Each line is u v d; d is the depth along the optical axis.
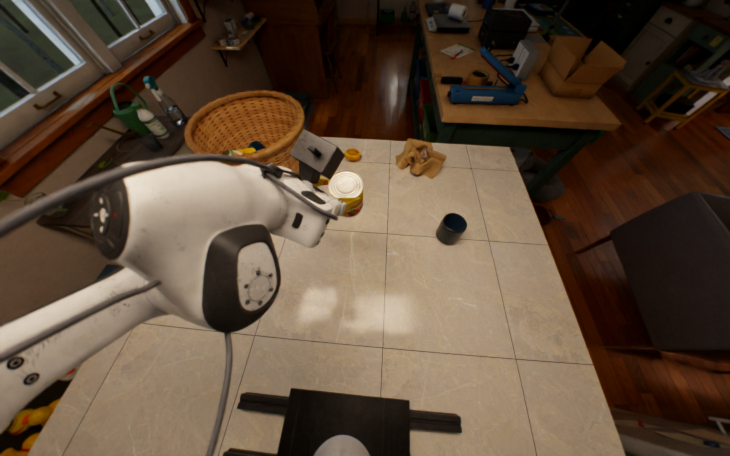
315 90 2.612
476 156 1.006
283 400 0.517
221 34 1.753
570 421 0.514
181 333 0.620
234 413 0.526
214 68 1.705
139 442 0.496
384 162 0.986
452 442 0.497
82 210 0.843
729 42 1.951
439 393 0.546
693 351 0.893
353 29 3.946
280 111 0.828
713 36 2.036
